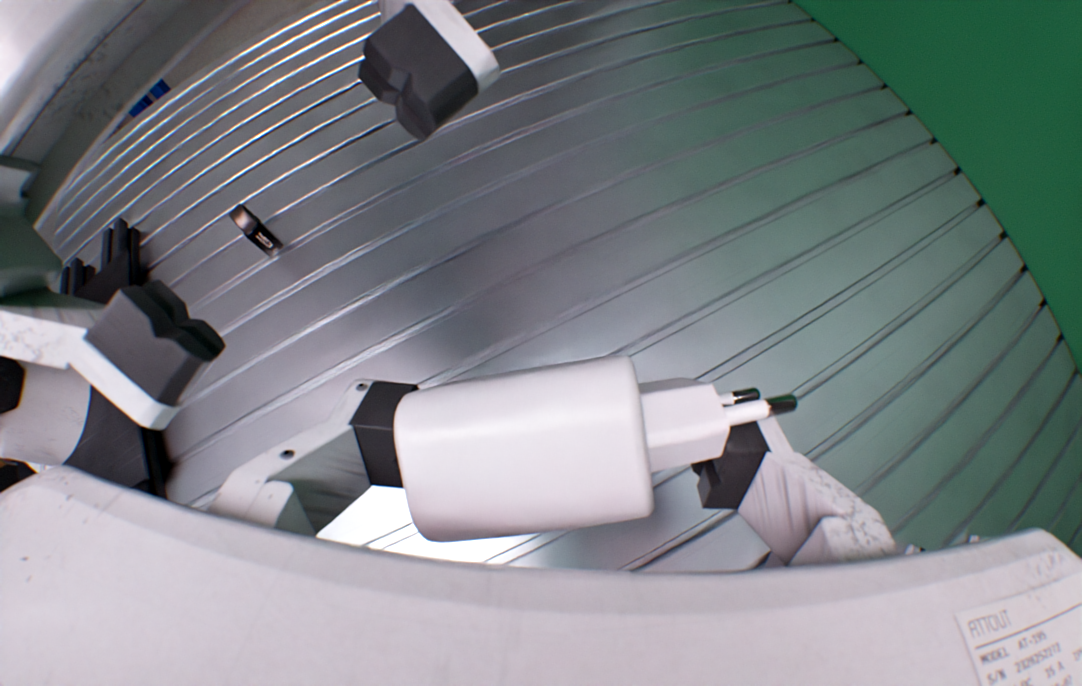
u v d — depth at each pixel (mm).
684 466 351
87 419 343
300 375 386
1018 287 354
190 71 1120
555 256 402
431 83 58
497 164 435
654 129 436
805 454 334
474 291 396
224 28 1062
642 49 477
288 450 71
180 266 439
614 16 501
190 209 469
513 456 73
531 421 73
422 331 389
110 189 506
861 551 56
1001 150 331
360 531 343
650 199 411
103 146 550
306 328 402
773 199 403
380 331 392
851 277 374
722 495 85
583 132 440
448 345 383
